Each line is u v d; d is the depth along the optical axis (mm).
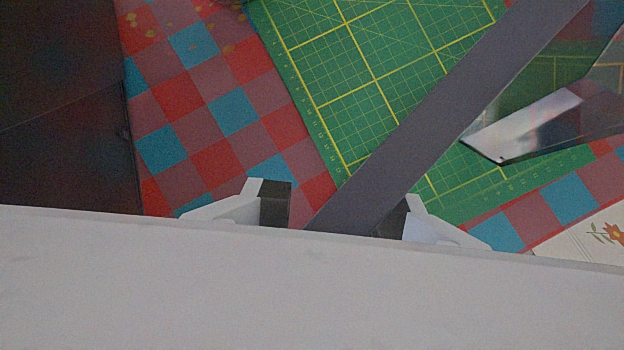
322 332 62
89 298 65
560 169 310
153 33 323
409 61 319
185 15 325
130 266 73
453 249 89
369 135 312
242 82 320
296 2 323
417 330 65
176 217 308
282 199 123
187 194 310
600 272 85
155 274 71
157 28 324
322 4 323
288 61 318
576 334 68
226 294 68
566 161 311
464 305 71
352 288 72
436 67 318
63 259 73
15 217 84
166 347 58
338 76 317
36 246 76
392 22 322
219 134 315
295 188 311
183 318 63
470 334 65
